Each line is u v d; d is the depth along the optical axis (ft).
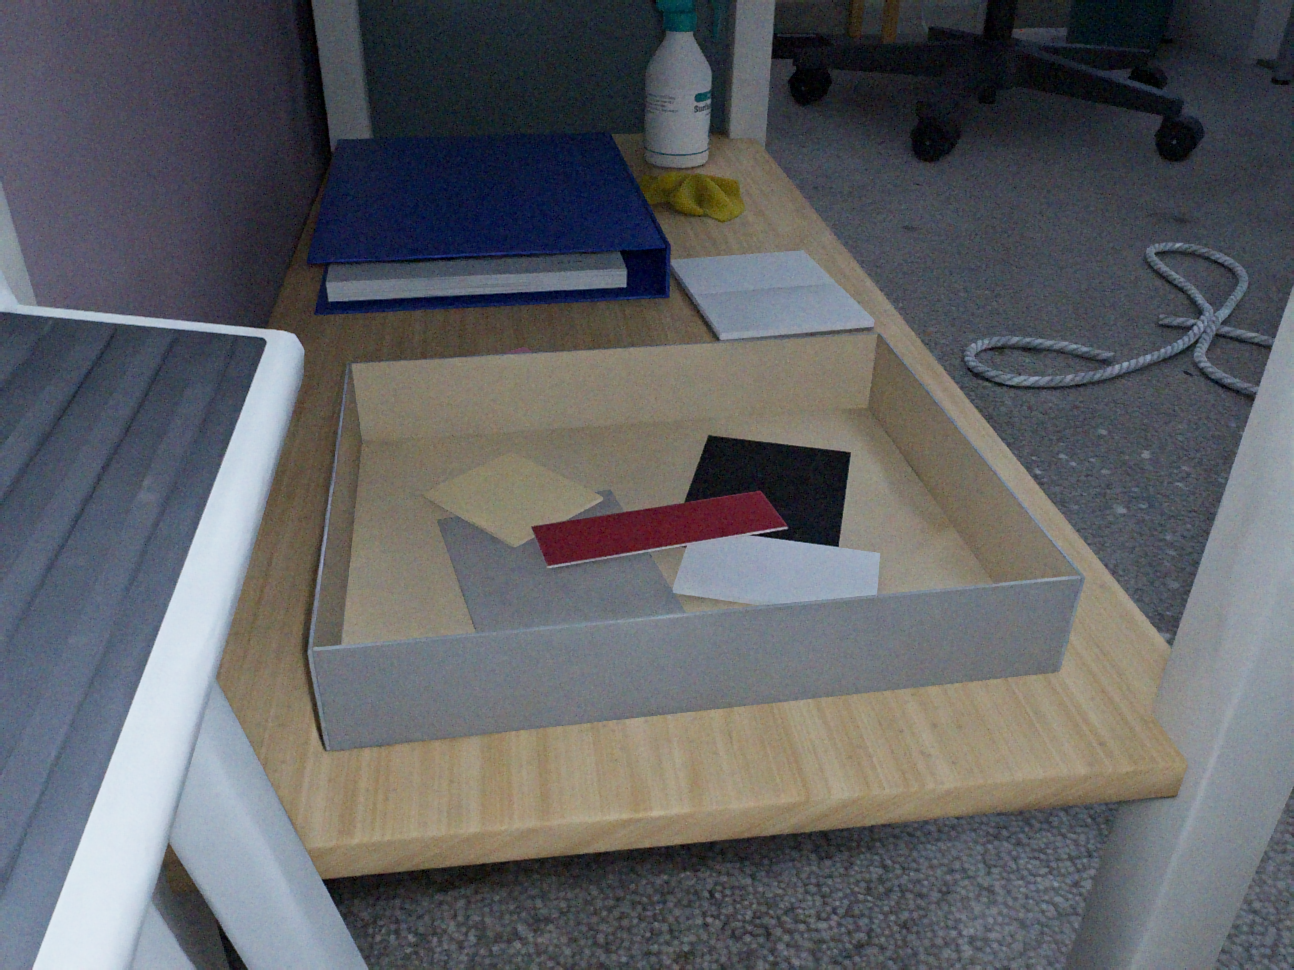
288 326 2.492
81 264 1.773
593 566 1.710
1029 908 2.062
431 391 2.017
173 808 0.361
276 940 0.900
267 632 1.589
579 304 2.627
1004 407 3.765
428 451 2.018
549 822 1.305
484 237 2.624
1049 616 1.483
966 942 1.998
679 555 1.755
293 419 2.126
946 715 1.467
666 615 1.374
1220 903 1.509
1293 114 7.421
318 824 1.296
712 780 1.364
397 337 2.452
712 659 1.421
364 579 1.688
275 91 3.450
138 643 0.385
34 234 1.600
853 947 1.986
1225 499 1.299
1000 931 2.019
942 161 6.316
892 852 2.166
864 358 2.135
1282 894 2.098
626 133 4.219
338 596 1.575
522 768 1.375
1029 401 3.805
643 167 3.600
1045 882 2.112
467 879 2.096
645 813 1.319
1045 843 2.191
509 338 2.457
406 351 2.391
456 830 1.292
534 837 1.310
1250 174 6.195
